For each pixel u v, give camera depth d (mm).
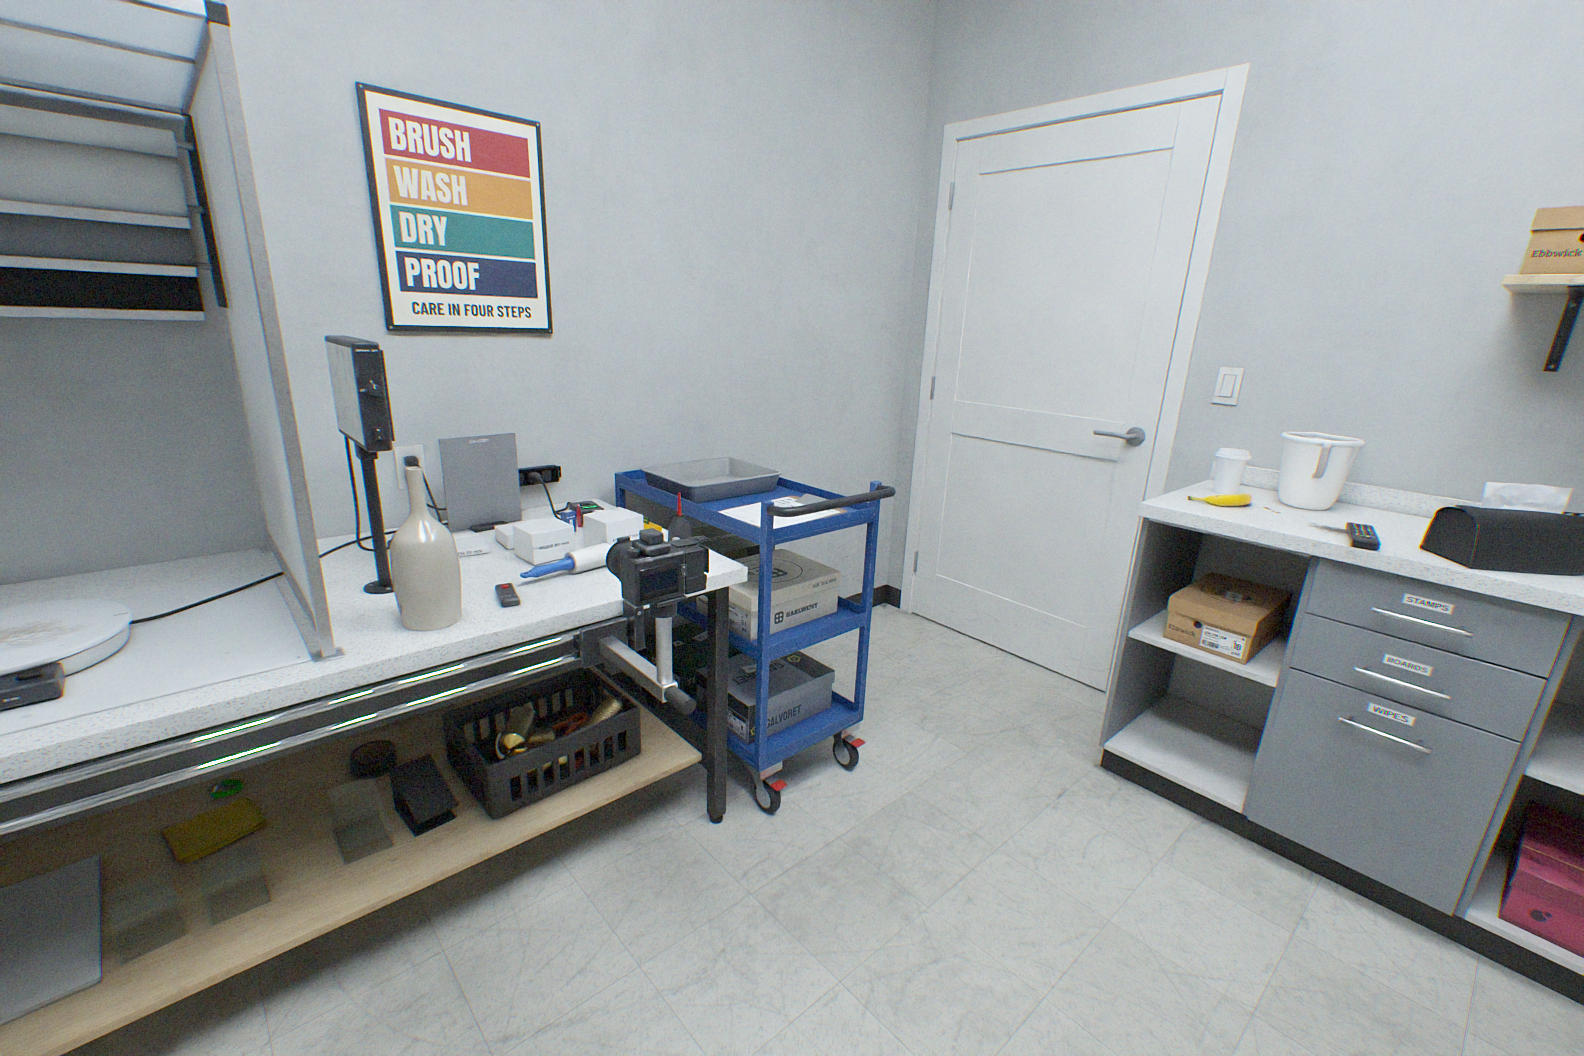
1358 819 1683
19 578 1431
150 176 1295
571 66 1898
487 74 1770
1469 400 1805
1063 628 2776
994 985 1482
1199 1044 1377
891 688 2667
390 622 1322
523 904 1632
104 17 941
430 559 1256
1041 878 1776
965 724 2448
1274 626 2006
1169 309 2295
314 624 1201
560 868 1741
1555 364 1680
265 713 1128
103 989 1185
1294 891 1770
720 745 1846
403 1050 1302
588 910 1623
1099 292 2461
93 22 960
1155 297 2321
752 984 1461
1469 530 1471
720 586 1656
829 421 2904
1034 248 2610
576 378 2124
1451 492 1860
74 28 985
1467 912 1576
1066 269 2534
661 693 1234
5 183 1183
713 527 2412
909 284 3028
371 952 1495
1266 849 1911
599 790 1729
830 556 3118
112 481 1489
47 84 1265
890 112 2712
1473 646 1476
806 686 2090
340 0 1546
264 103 1504
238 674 1109
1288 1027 1419
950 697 2621
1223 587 2069
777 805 1932
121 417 1474
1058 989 1479
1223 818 1985
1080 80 2381
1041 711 2552
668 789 2047
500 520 1937
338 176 1619
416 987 1423
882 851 1844
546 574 1545
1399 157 1826
